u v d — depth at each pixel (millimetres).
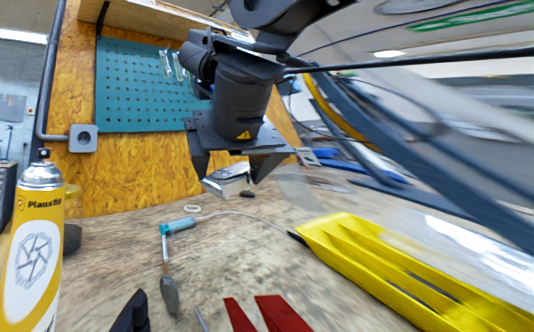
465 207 329
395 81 1832
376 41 1940
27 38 2186
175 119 585
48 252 136
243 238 249
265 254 220
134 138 520
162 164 507
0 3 2188
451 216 405
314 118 2299
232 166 229
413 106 1765
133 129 517
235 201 393
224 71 160
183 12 987
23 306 116
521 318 213
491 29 1642
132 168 472
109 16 664
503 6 1644
